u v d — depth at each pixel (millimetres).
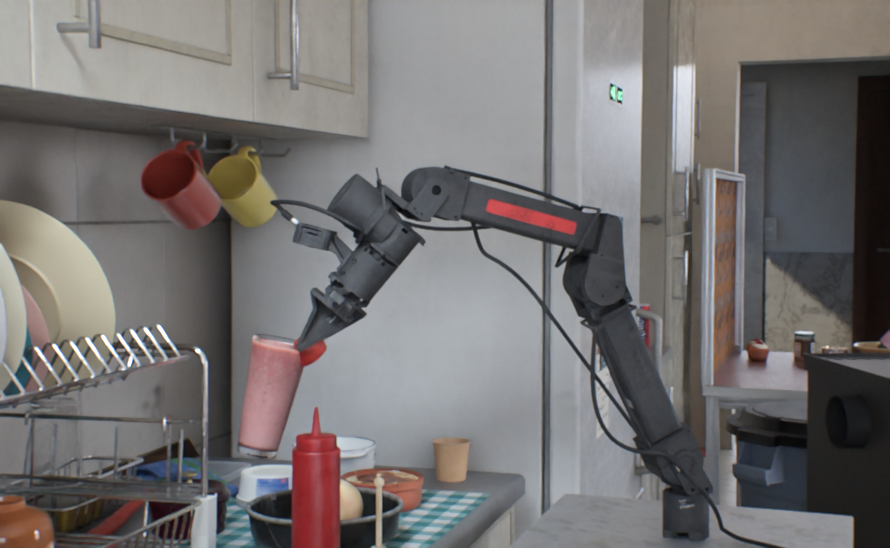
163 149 2237
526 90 2213
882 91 9195
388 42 2274
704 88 7237
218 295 2439
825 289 9274
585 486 2273
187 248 2322
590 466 2317
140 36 1497
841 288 9246
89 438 2036
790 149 9312
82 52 1390
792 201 9322
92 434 2043
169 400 2271
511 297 2235
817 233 9287
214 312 2425
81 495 1619
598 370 2381
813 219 9290
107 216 2072
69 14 1368
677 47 4146
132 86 1485
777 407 4010
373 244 1654
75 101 1441
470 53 2236
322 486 1502
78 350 1385
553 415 2224
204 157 2379
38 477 1649
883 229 9229
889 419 2898
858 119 9162
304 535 1505
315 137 2182
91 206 2028
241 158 2061
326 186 2316
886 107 9193
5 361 1280
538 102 2208
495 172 2233
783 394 4357
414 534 1778
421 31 2257
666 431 1760
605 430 1674
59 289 1429
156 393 2227
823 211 9270
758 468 3762
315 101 1994
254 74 1789
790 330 9348
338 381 2325
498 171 2231
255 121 1793
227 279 2473
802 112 9281
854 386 3066
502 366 2244
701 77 7239
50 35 1336
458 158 2249
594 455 2355
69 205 1972
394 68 2273
